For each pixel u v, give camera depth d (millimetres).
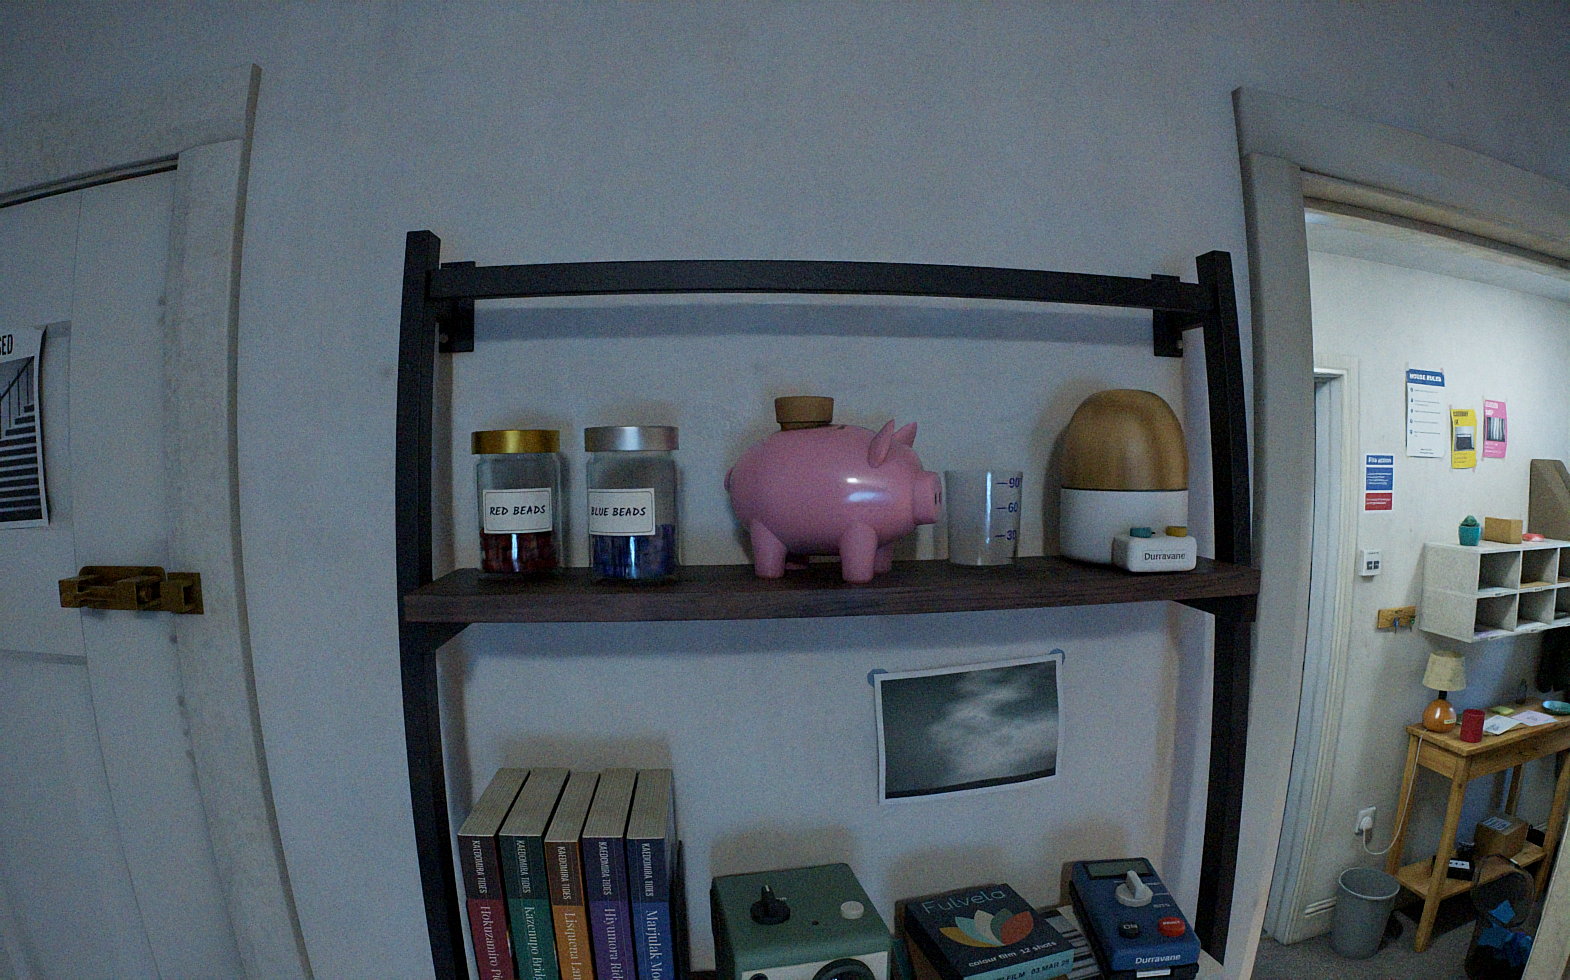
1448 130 619
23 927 537
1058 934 494
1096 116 580
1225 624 524
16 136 468
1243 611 486
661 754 581
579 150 543
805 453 470
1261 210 583
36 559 517
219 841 535
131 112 483
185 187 497
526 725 569
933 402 583
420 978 574
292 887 557
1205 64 587
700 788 586
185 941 552
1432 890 2147
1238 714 513
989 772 603
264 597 541
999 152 574
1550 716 2197
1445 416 2311
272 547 539
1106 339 593
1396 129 594
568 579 488
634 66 542
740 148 555
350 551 546
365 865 563
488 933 441
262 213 520
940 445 585
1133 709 618
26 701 525
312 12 510
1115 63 579
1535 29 628
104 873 545
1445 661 2234
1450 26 613
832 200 565
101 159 486
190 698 527
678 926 462
